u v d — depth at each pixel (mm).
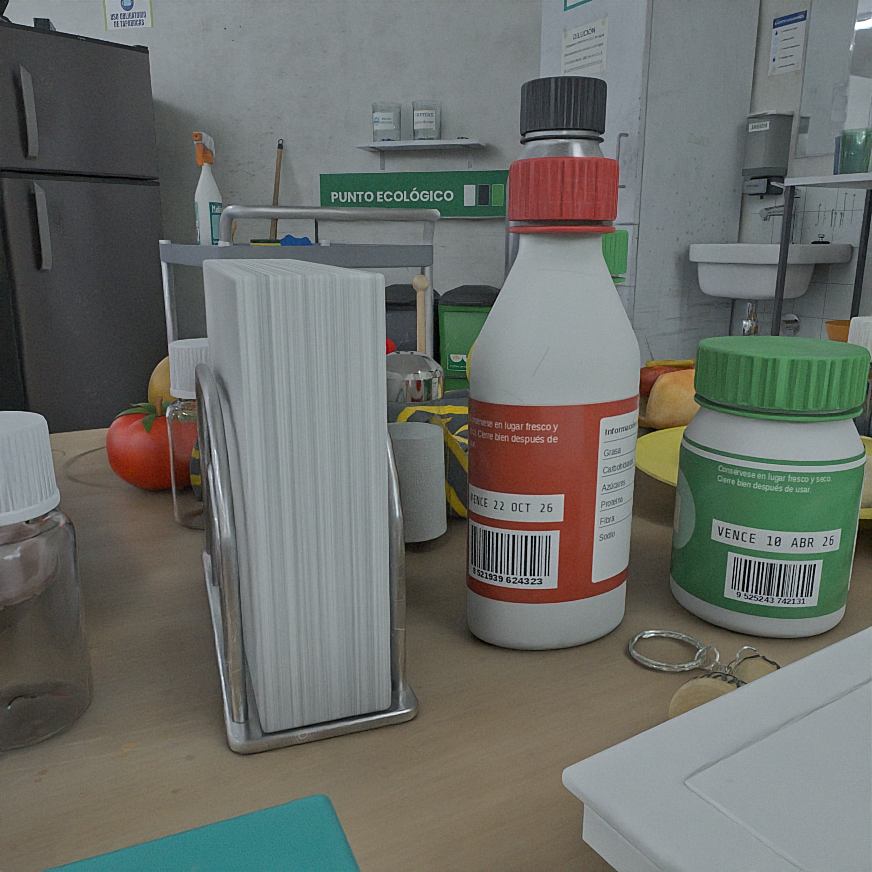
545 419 242
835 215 2174
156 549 351
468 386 3313
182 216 3766
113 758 210
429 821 187
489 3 3208
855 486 261
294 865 91
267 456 195
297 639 209
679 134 2239
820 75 2158
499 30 3223
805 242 2263
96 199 3163
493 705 234
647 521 386
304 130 3521
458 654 263
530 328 239
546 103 475
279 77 3493
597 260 246
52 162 3014
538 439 243
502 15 3207
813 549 260
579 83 469
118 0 3591
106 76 3117
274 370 191
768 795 130
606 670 253
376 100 3412
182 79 3606
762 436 259
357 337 196
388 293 3301
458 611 293
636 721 226
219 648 258
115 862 91
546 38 2469
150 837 182
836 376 250
